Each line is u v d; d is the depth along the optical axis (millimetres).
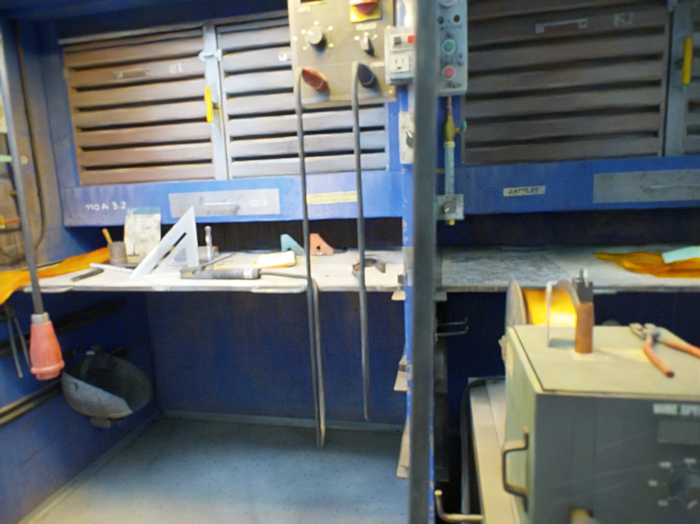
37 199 1780
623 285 1091
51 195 1843
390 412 2241
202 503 1789
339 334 2228
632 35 1427
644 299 1925
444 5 1150
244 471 1979
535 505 595
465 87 1186
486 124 1522
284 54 1578
